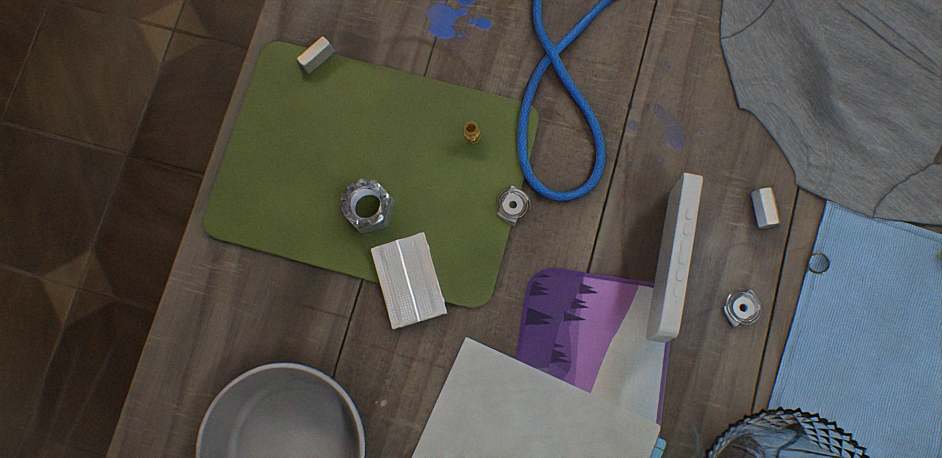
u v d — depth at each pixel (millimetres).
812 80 774
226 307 766
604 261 761
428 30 814
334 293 765
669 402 733
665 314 672
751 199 767
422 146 786
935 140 768
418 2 820
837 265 748
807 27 782
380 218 748
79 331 1541
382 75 803
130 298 1550
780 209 764
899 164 764
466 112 792
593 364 740
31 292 1560
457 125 789
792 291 748
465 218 771
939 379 724
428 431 733
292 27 820
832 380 728
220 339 760
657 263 758
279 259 773
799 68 784
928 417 718
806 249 755
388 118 794
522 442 727
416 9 819
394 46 812
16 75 1651
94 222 1583
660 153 779
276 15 823
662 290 694
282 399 738
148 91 1633
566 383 736
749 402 730
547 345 745
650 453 720
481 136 786
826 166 767
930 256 746
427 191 777
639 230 765
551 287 755
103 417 1507
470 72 803
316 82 804
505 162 780
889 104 776
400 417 739
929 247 748
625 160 779
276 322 761
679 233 686
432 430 733
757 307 736
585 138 785
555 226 769
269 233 775
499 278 761
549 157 782
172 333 763
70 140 1621
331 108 798
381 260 756
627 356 740
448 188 777
